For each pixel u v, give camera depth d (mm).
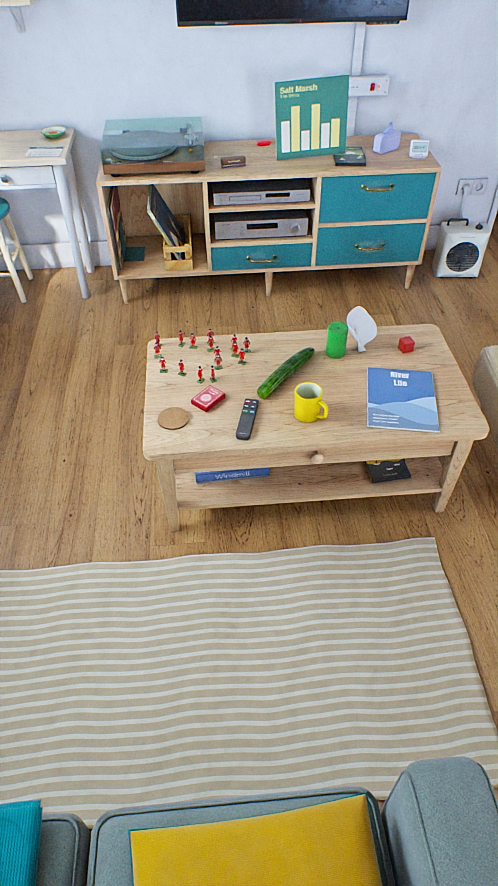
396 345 2121
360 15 2571
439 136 3021
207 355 2089
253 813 1147
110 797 1534
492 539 2079
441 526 2118
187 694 1715
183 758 1599
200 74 2740
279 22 2565
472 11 2657
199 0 2487
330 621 1866
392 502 2192
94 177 3020
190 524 2130
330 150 2756
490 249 3439
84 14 2547
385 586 1949
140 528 2119
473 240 3066
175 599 1920
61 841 1112
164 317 2998
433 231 3362
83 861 1108
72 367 2733
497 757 1593
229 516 2153
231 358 2077
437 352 2093
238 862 980
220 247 2885
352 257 2980
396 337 2153
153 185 2987
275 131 2673
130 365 2741
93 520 2144
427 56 2766
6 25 2551
